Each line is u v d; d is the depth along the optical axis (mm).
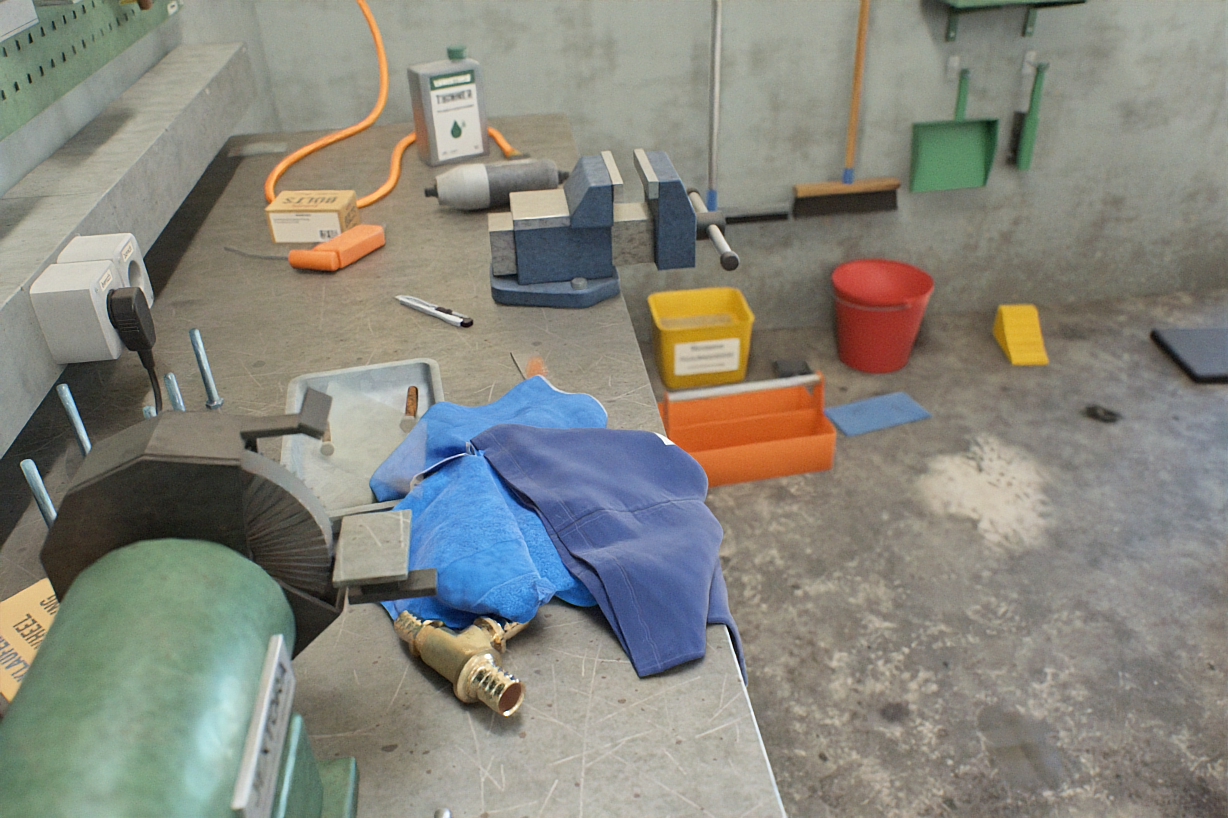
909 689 1811
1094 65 2712
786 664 1873
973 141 2729
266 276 1314
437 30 2448
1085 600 1990
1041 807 1594
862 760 1682
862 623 1956
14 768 398
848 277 2851
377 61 2469
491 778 629
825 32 2572
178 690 441
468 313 1199
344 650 729
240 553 576
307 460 938
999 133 2783
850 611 1986
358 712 678
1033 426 2530
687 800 611
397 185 1609
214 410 1026
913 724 1743
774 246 2882
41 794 384
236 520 564
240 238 1434
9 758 404
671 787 619
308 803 552
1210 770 1642
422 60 2481
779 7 2523
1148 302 3100
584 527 781
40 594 701
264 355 1125
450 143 1679
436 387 992
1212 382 2666
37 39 1168
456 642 687
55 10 1224
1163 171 2913
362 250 1346
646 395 1022
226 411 1023
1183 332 2856
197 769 419
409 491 846
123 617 467
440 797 618
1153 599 1986
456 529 760
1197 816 1570
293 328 1181
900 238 2921
